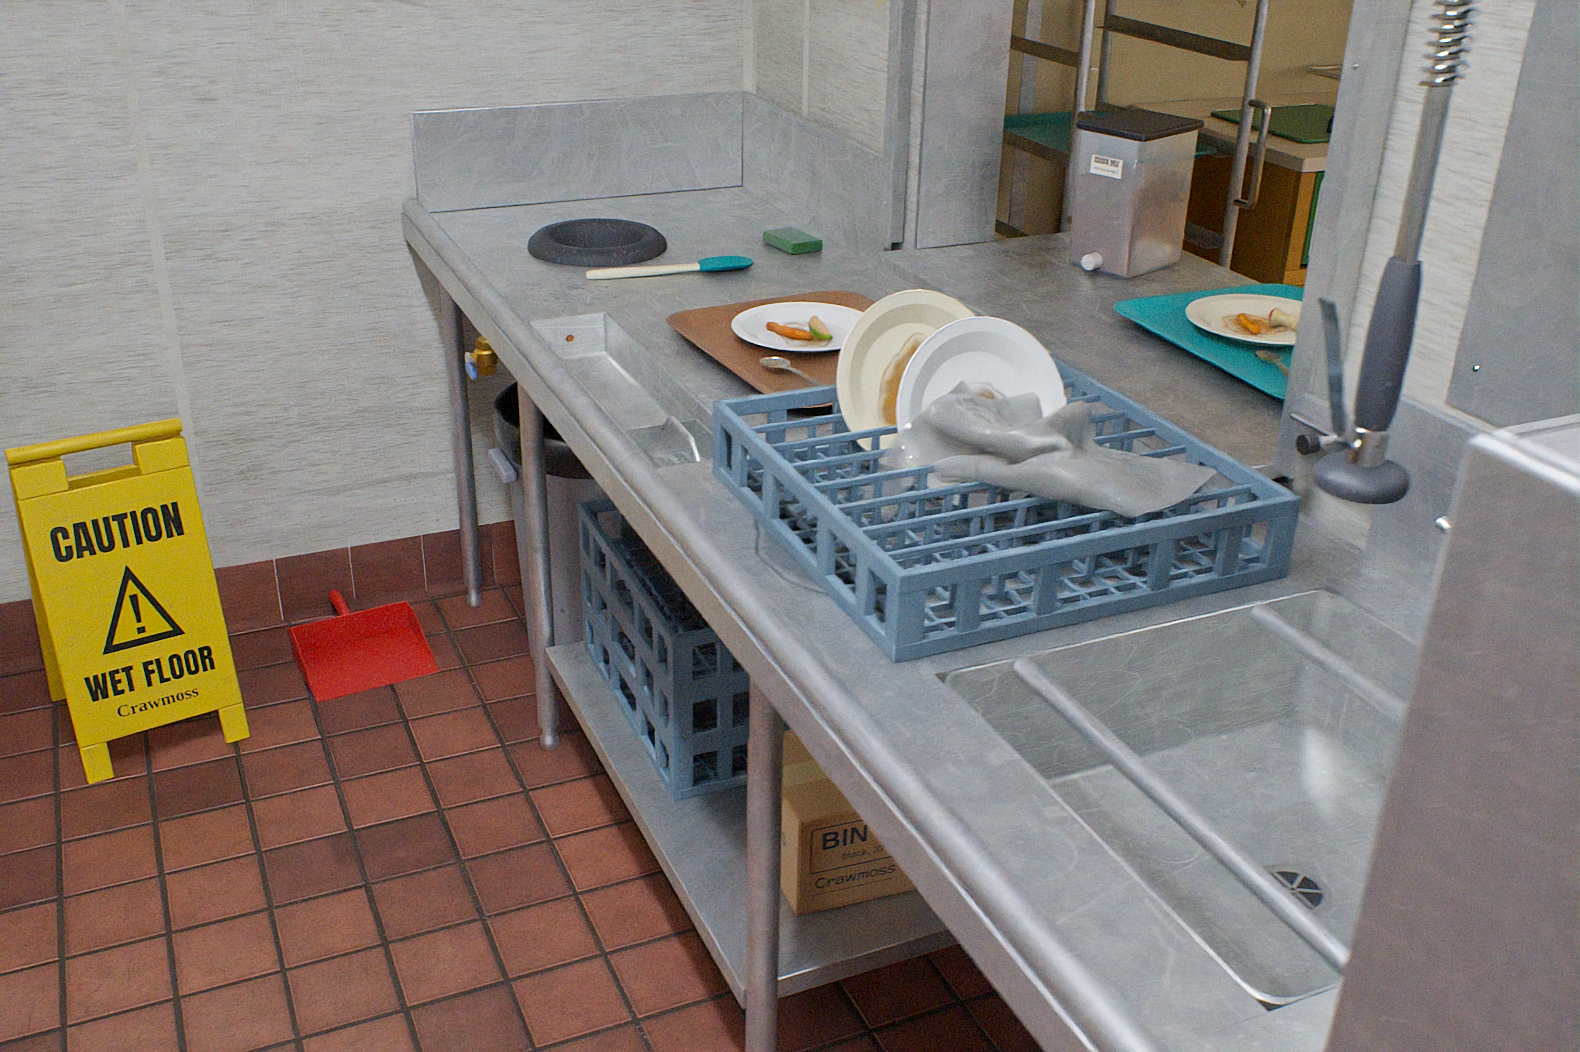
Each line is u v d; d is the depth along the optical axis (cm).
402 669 313.2
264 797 274.6
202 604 282.5
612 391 238.2
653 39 312.1
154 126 280.8
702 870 221.2
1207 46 313.3
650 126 315.7
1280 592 168.2
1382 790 163.5
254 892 251.1
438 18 293.3
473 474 325.6
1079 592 164.5
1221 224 344.1
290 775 280.4
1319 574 172.2
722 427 188.5
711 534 171.0
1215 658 166.5
